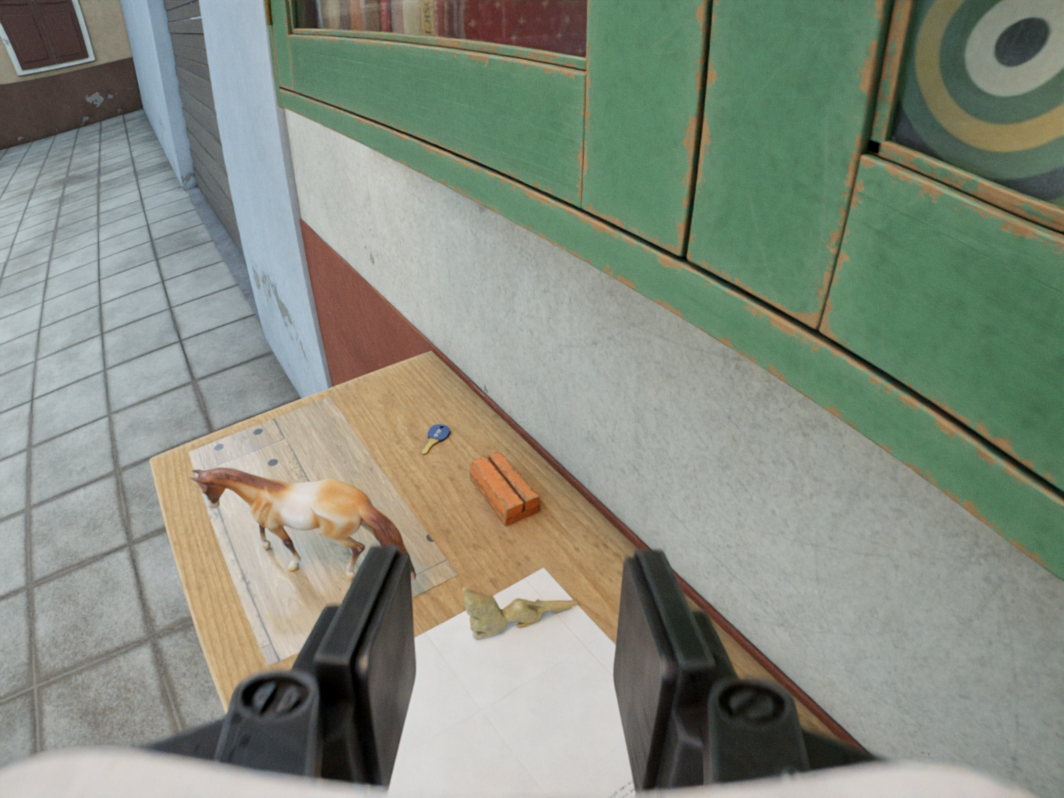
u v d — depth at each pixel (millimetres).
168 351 2649
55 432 2194
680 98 186
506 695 562
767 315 192
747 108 167
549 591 658
